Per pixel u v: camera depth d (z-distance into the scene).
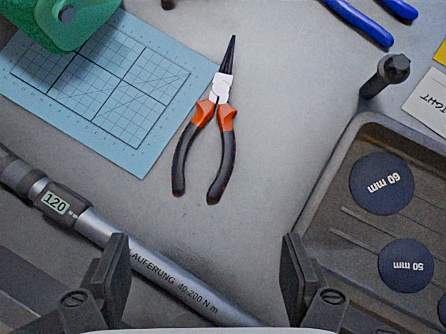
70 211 0.321
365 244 0.351
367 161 0.359
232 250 0.351
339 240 0.352
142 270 0.321
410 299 0.346
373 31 0.373
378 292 0.346
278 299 0.346
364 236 0.353
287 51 0.380
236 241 0.352
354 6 0.388
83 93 0.365
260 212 0.356
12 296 0.265
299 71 0.377
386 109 0.374
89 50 0.371
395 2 0.376
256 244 0.352
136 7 0.382
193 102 0.367
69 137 0.362
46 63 0.368
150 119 0.363
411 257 0.347
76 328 0.130
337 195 0.358
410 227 0.355
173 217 0.354
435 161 0.351
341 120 0.371
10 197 0.352
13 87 0.364
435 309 0.345
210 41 0.379
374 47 0.383
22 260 0.337
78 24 0.336
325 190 0.331
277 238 0.353
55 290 0.317
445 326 0.342
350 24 0.386
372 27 0.372
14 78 0.365
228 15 0.383
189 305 0.321
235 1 0.386
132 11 0.381
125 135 0.360
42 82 0.366
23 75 0.366
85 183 0.356
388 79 0.316
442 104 0.375
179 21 0.381
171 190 0.357
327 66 0.379
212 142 0.365
